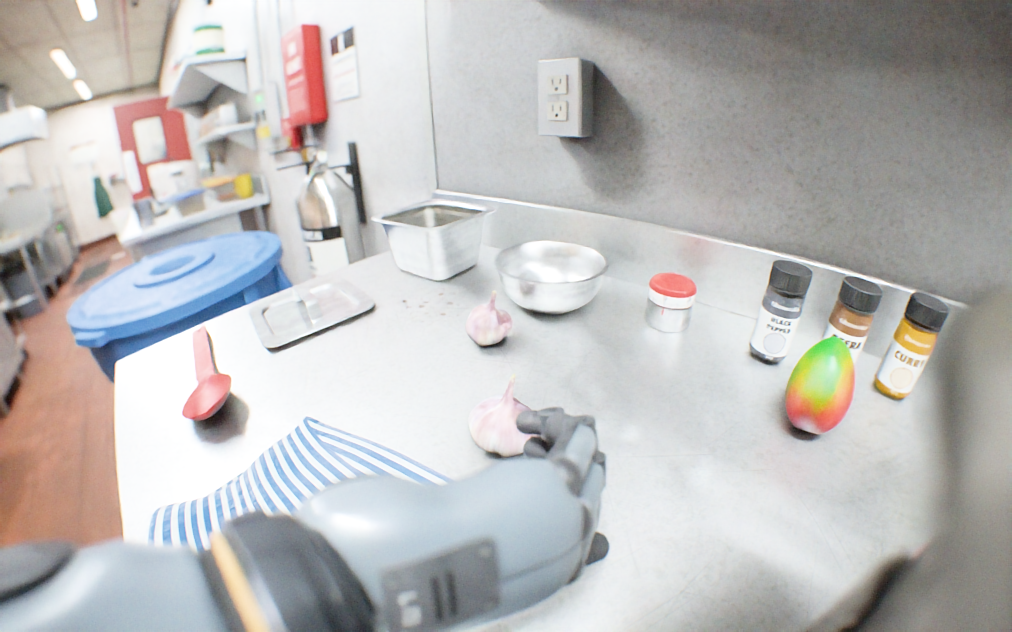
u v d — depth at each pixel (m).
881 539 0.166
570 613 0.178
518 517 0.113
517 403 0.298
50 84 2.985
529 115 0.607
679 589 0.181
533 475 0.124
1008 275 0.214
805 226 0.389
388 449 0.301
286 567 0.071
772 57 0.341
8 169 2.999
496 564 0.105
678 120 0.453
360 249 1.045
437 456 0.297
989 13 0.146
